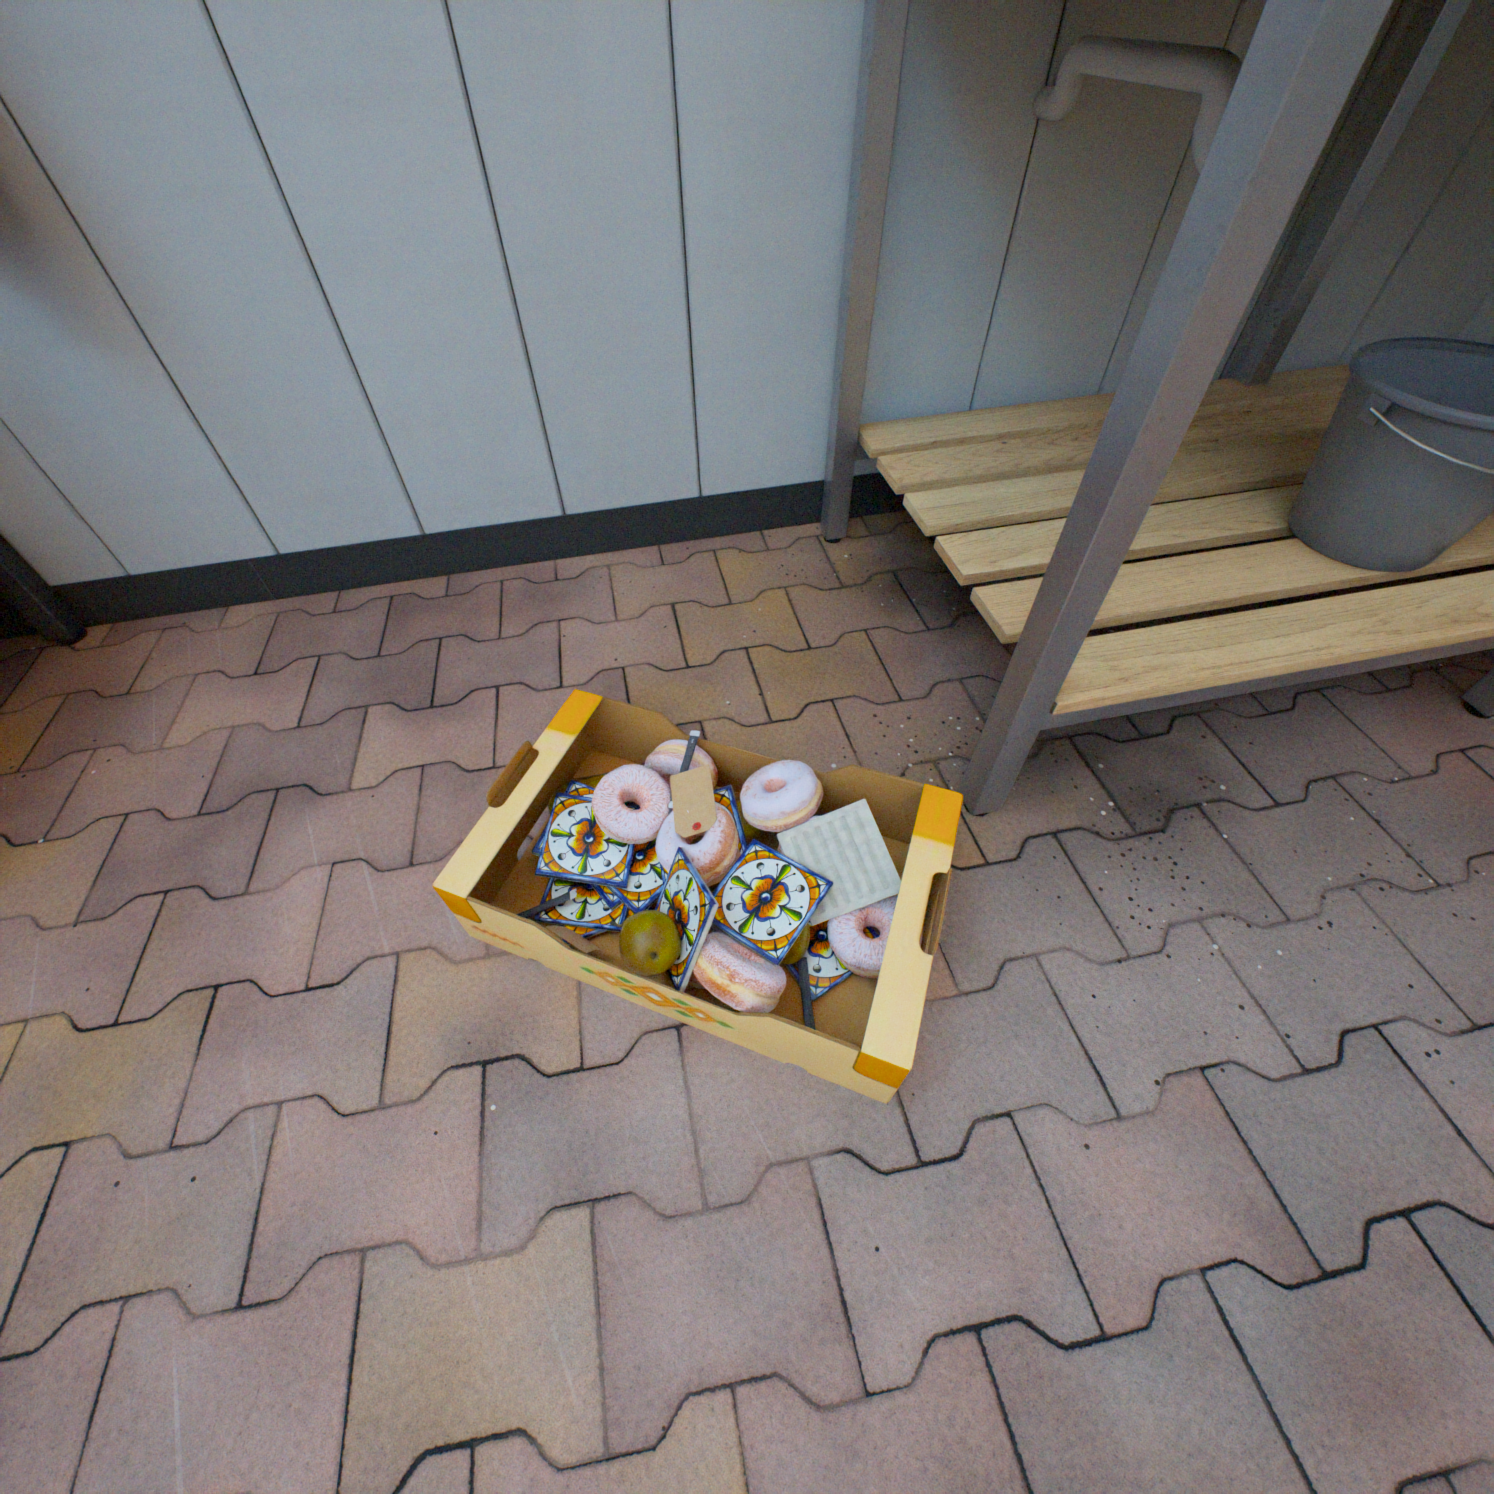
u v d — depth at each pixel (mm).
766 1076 666
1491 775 862
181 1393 527
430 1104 661
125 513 1063
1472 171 1052
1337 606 782
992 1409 504
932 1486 479
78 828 900
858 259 919
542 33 761
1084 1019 688
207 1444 507
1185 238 412
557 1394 520
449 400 1031
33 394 923
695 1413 510
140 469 1020
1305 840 812
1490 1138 602
